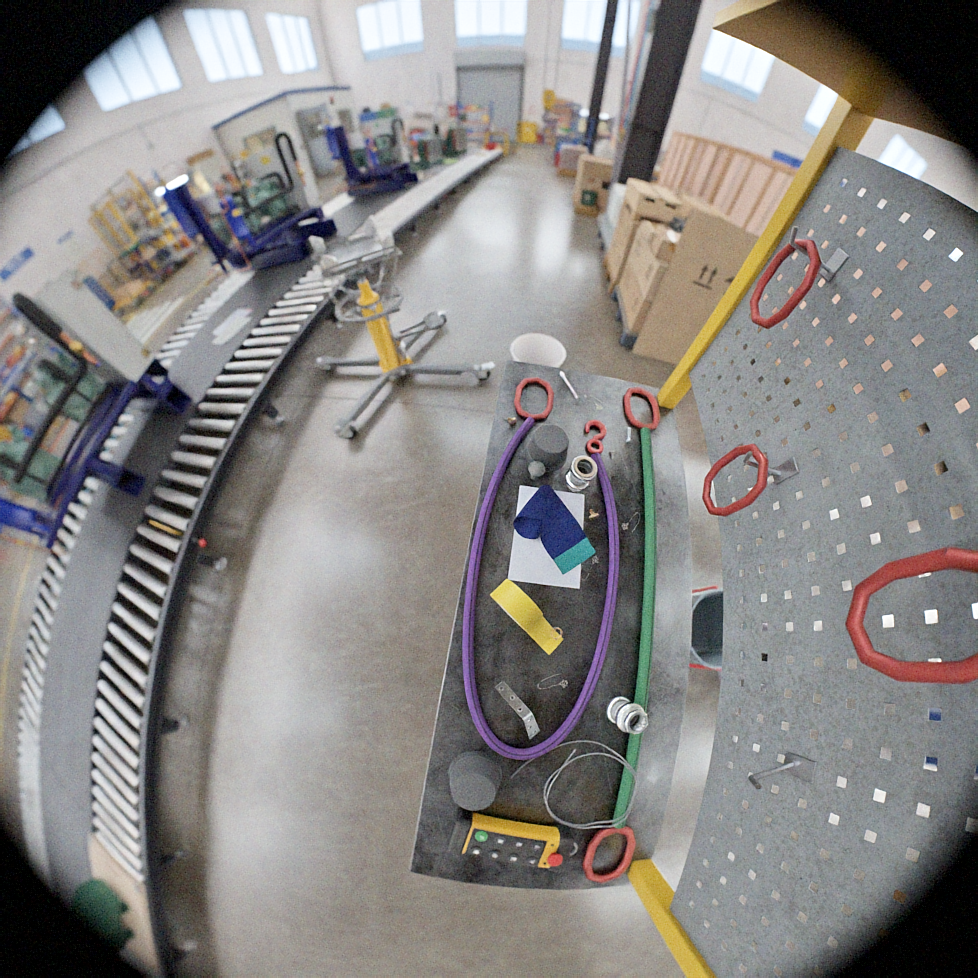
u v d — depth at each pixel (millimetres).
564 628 444
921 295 76
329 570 1166
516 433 566
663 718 378
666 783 330
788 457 261
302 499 1292
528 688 407
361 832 728
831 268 161
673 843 681
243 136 3331
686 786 794
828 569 188
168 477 1055
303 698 948
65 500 623
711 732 884
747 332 328
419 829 306
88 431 789
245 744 832
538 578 475
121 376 867
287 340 1405
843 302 160
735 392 366
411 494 1307
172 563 896
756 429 320
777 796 144
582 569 481
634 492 537
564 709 393
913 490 109
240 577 1132
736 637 297
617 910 548
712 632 1028
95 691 592
